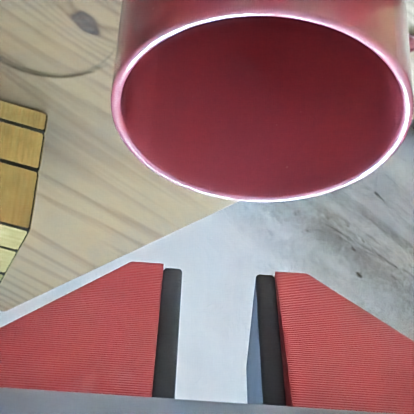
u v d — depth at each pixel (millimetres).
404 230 1042
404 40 301
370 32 284
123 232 536
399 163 1085
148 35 287
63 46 433
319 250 917
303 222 914
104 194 512
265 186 341
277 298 115
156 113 338
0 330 103
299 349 104
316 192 336
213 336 772
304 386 98
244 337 798
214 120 353
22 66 443
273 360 106
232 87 362
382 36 287
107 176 500
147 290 113
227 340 782
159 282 115
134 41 292
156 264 120
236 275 818
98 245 547
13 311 643
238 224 843
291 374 100
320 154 342
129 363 99
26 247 550
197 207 517
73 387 95
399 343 107
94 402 61
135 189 508
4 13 420
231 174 343
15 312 643
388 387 99
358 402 96
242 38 375
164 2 289
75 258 557
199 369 748
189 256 784
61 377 96
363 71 346
